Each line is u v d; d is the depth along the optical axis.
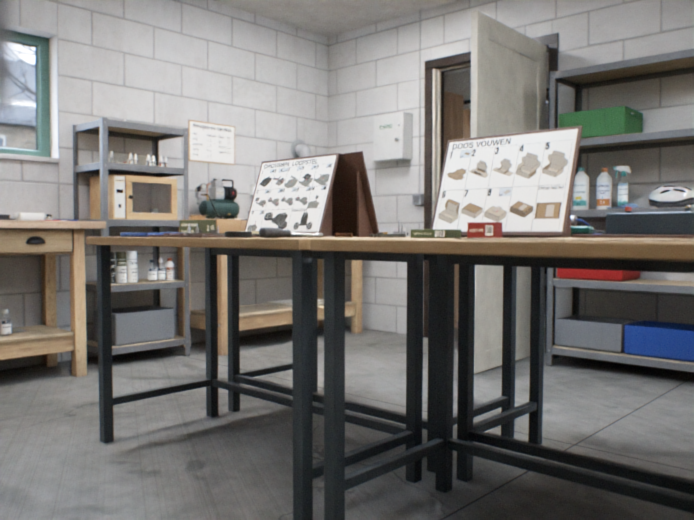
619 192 3.844
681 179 3.835
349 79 5.608
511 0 4.549
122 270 4.063
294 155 5.509
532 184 1.832
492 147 1.958
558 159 1.800
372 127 5.451
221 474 2.199
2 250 3.360
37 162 3.964
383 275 5.416
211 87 4.881
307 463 1.762
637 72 3.904
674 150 3.856
